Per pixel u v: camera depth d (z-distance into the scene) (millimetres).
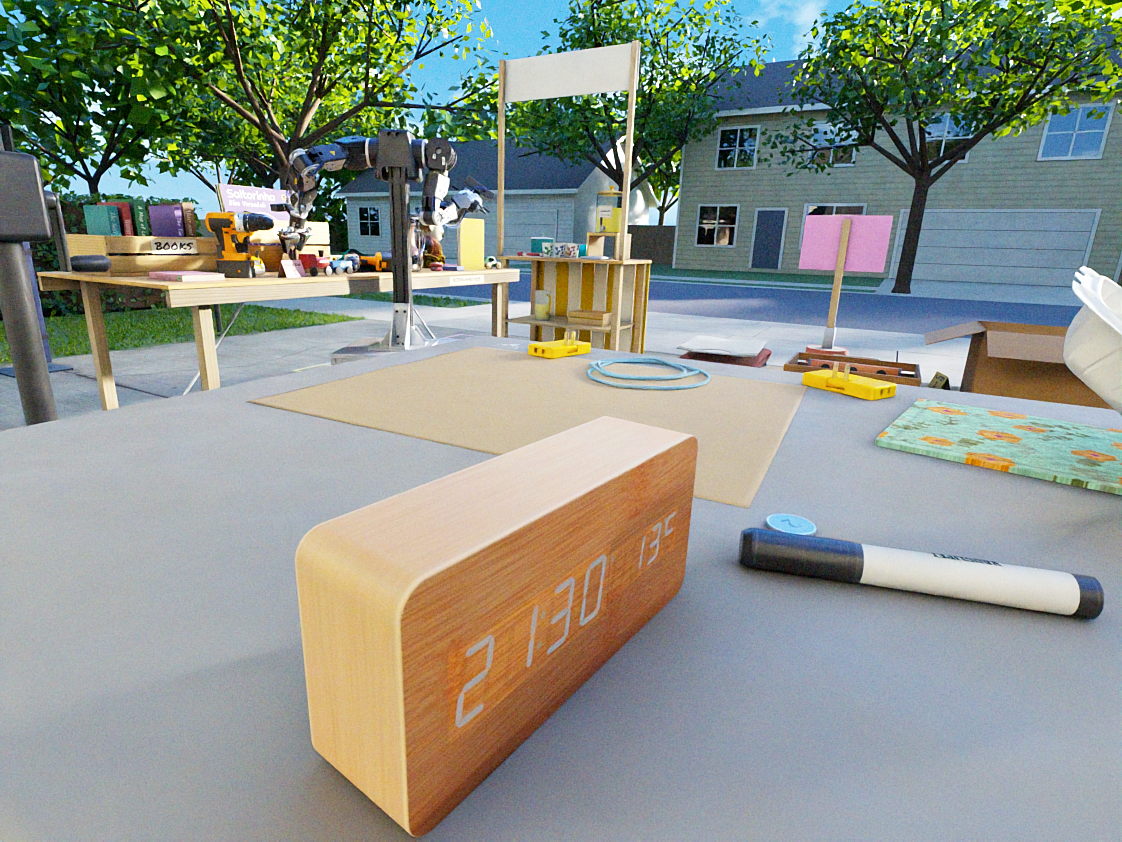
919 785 167
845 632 232
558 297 4560
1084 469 406
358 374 644
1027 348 1659
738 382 656
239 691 194
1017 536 316
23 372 907
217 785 161
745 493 361
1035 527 327
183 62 8506
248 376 3901
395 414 500
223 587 250
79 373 3853
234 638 219
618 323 3890
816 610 246
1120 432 494
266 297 1906
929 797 163
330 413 498
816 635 230
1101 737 185
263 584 253
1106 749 181
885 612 246
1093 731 187
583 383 631
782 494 361
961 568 251
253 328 5834
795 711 192
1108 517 342
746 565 274
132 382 3663
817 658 217
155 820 151
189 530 297
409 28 9777
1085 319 326
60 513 311
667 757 173
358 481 363
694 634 229
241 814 153
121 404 3195
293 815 153
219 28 7679
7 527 295
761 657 217
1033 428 499
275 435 441
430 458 404
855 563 258
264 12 7791
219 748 172
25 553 272
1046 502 360
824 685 204
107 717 182
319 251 2208
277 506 326
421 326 6333
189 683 197
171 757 169
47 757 168
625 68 3511
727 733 183
